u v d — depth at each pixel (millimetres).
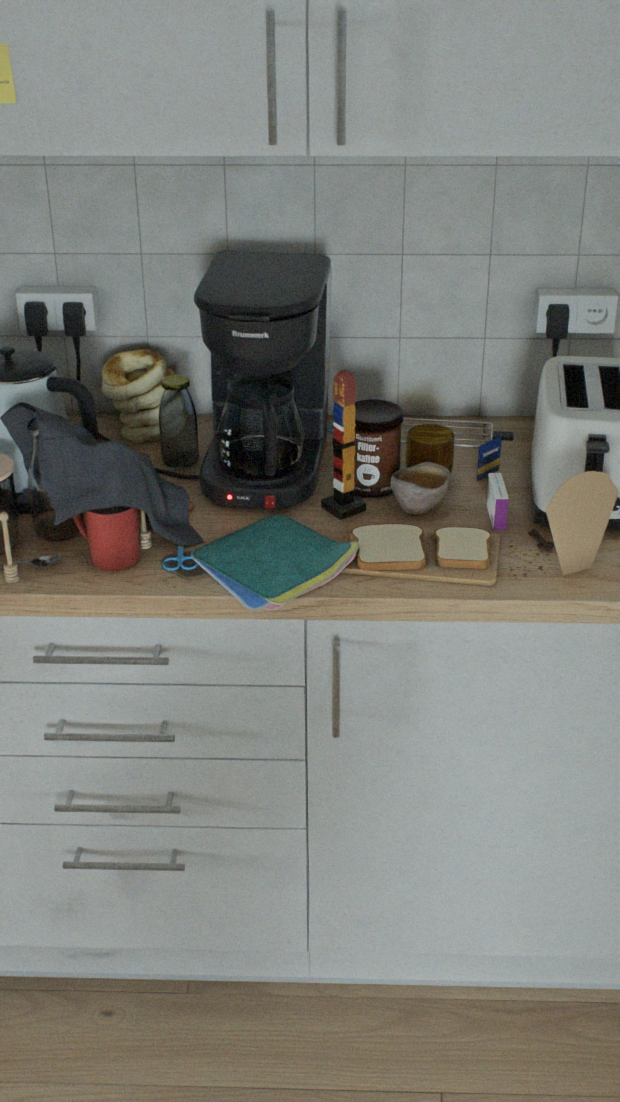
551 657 1854
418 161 2060
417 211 2102
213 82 1698
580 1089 2123
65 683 1912
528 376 2245
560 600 1759
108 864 2042
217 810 2028
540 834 2031
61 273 2177
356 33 1661
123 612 1791
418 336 2214
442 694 1895
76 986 2316
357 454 1987
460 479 2075
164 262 2161
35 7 1658
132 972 2324
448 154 1736
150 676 1897
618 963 2269
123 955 2301
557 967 2279
